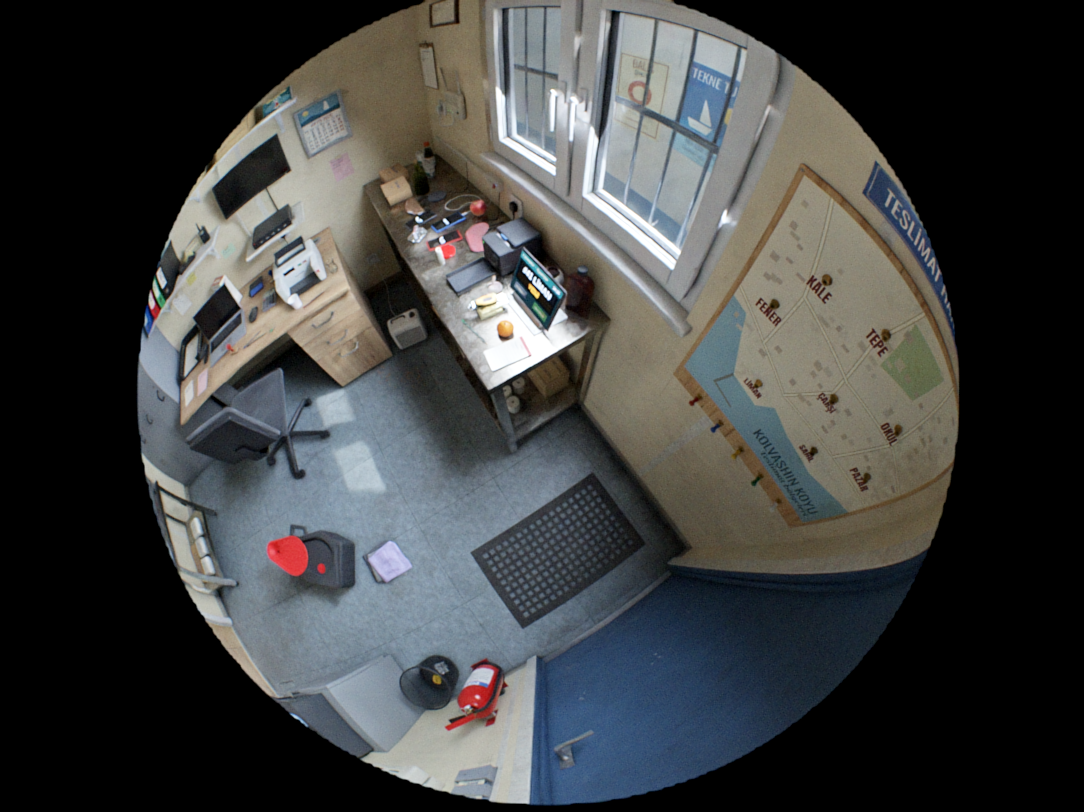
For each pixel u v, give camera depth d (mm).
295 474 1796
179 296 1101
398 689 1184
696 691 574
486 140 1177
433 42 902
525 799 261
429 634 1474
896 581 303
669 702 594
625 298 1057
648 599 1496
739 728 326
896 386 374
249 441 1249
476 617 1532
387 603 1529
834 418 547
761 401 734
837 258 393
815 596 578
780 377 646
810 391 582
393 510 1751
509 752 579
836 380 508
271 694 948
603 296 1164
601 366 1491
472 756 592
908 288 279
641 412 1387
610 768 400
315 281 1456
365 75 1015
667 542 1711
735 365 760
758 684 440
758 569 866
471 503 1788
